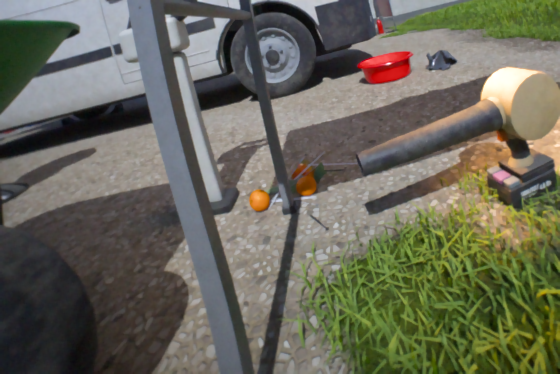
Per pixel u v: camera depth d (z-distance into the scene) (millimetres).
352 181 838
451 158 813
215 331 294
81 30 2121
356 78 2297
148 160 1453
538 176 553
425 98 1404
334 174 906
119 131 2441
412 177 776
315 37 2616
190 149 296
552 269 412
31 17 2098
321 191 823
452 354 345
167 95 277
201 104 2862
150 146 1720
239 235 693
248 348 321
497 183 577
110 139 2192
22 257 317
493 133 879
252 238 672
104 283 623
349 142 1127
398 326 391
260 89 723
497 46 2076
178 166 282
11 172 1907
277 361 386
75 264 719
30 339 298
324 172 886
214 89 3810
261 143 1352
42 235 917
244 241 666
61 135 3025
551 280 398
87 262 713
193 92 835
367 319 412
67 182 1390
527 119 526
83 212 1007
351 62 3190
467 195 635
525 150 566
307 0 2228
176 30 791
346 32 2276
